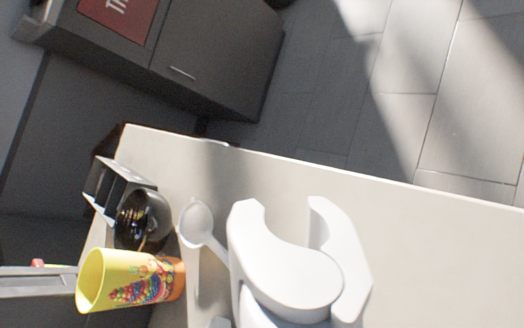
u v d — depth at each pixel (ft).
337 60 5.134
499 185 3.237
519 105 3.295
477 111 3.549
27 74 4.839
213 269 1.419
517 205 3.097
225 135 6.716
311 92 5.347
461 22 3.924
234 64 5.191
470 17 3.868
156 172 2.028
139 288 1.345
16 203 5.015
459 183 3.488
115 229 1.771
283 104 5.739
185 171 1.792
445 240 0.829
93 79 5.484
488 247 0.763
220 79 5.048
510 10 3.585
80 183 5.618
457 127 3.648
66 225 5.257
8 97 4.728
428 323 0.807
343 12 5.314
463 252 0.795
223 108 5.398
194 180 1.706
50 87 5.071
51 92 5.092
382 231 0.947
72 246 4.452
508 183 3.190
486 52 3.641
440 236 0.839
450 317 0.779
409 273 0.867
